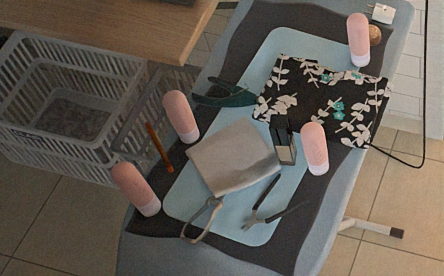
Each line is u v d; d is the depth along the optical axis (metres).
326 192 1.347
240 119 1.434
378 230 2.241
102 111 2.510
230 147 1.394
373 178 2.368
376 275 2.179
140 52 1.526
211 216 1.306
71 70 2.638
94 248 2.241
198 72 2.266
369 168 2.389
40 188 2.363
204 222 1.310
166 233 1.303
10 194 2.352
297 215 1.320
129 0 1.603
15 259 2.224
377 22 1.582
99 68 2.408
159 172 1.374
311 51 1.532
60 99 2.514
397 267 2.193
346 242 2.241
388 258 2.209
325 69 1.489
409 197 2.326
